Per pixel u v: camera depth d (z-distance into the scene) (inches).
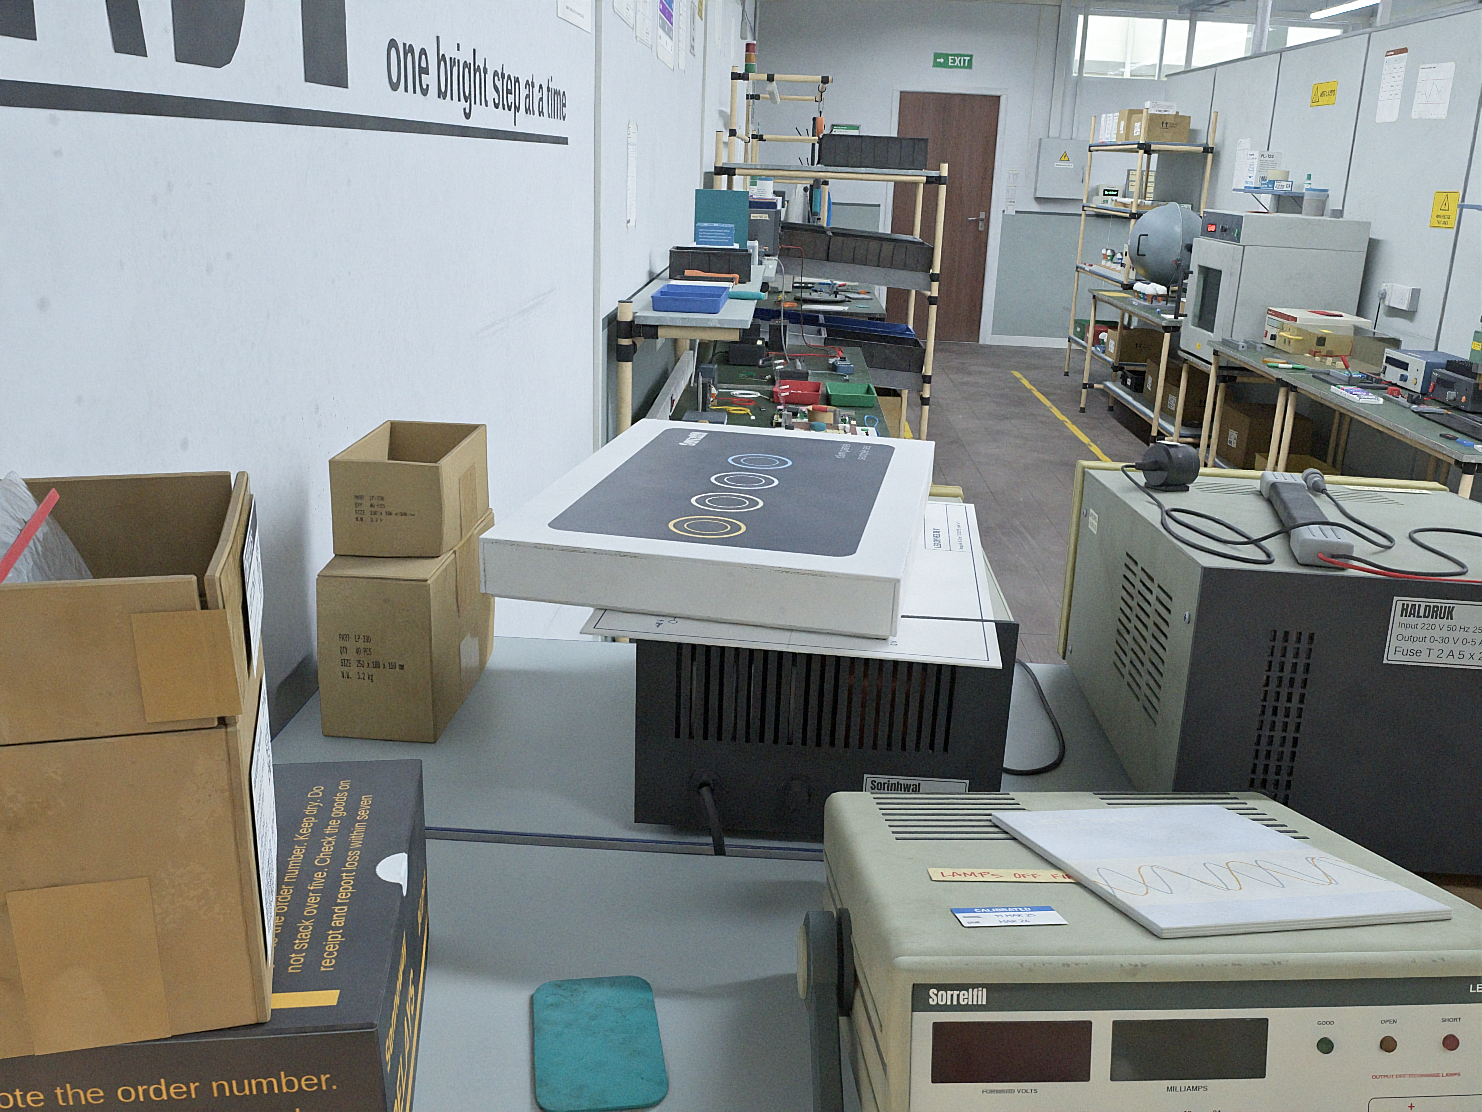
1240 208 272.48
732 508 28.51
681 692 26.91
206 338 29.13
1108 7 379.37
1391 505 32.97
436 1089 19.72
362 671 31.57
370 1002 16.06
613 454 33.02
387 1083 16.26
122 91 24.69
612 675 36.76
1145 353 303.03
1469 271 177.40
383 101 40.76
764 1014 21.85
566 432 79.13
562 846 27.00
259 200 31.63
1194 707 24.52
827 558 25.29
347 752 31.41
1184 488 33.54
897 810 21.51
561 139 72.19
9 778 13.64
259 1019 15.44
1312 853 18.29
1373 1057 14.53
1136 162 393.97
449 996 21.96
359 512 31.71
